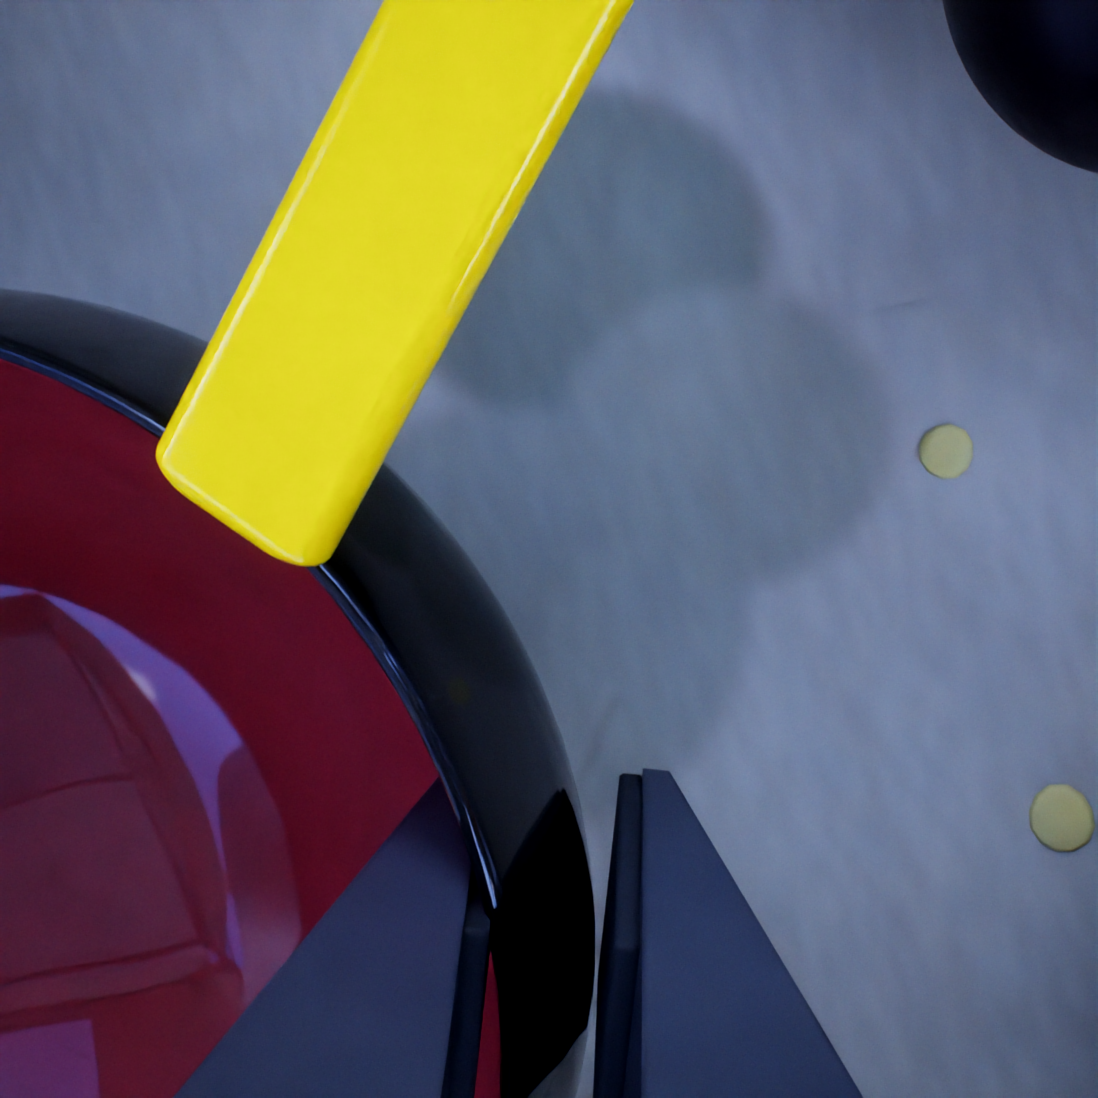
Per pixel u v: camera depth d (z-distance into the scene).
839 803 0.301
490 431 0.305
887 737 0.298
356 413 0.230
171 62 0.307
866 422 0.291
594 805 0.311
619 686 0.306
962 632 0.292
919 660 0.294
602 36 0.217
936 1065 0.304
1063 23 0.238
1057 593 0.288
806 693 0.299
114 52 0.309
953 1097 0.304
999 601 0.290
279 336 0.231
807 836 0.303
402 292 0.227
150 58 0.308
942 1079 0.304
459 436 0.306
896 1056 0.305
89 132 0.313
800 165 0.287
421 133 0.223
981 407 0.286
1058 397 0.284
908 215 0.284
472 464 0.306
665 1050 0.221
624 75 0.291
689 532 0.300
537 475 0.304
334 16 0.300
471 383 0.304
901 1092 0.306
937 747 0.296
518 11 0.218
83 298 0.317
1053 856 0.294
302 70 0.303
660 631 0.303
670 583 0.302
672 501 0.300
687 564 0.301
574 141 0.294
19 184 0.317
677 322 0.295
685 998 0.229
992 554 0.289
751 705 0.302
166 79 0.308
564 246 0.297
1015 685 0.292
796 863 0.304
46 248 0.318
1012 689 0.292
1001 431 0.286
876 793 0.299
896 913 0.302
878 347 0.288
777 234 0.289
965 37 0.249
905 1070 0.305
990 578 0.290
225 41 0.305
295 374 0.231
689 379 0.296
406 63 0.222
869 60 0.282
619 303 0.297
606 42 0.218
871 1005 0.305
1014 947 0.298
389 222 0.226
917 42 0.280
